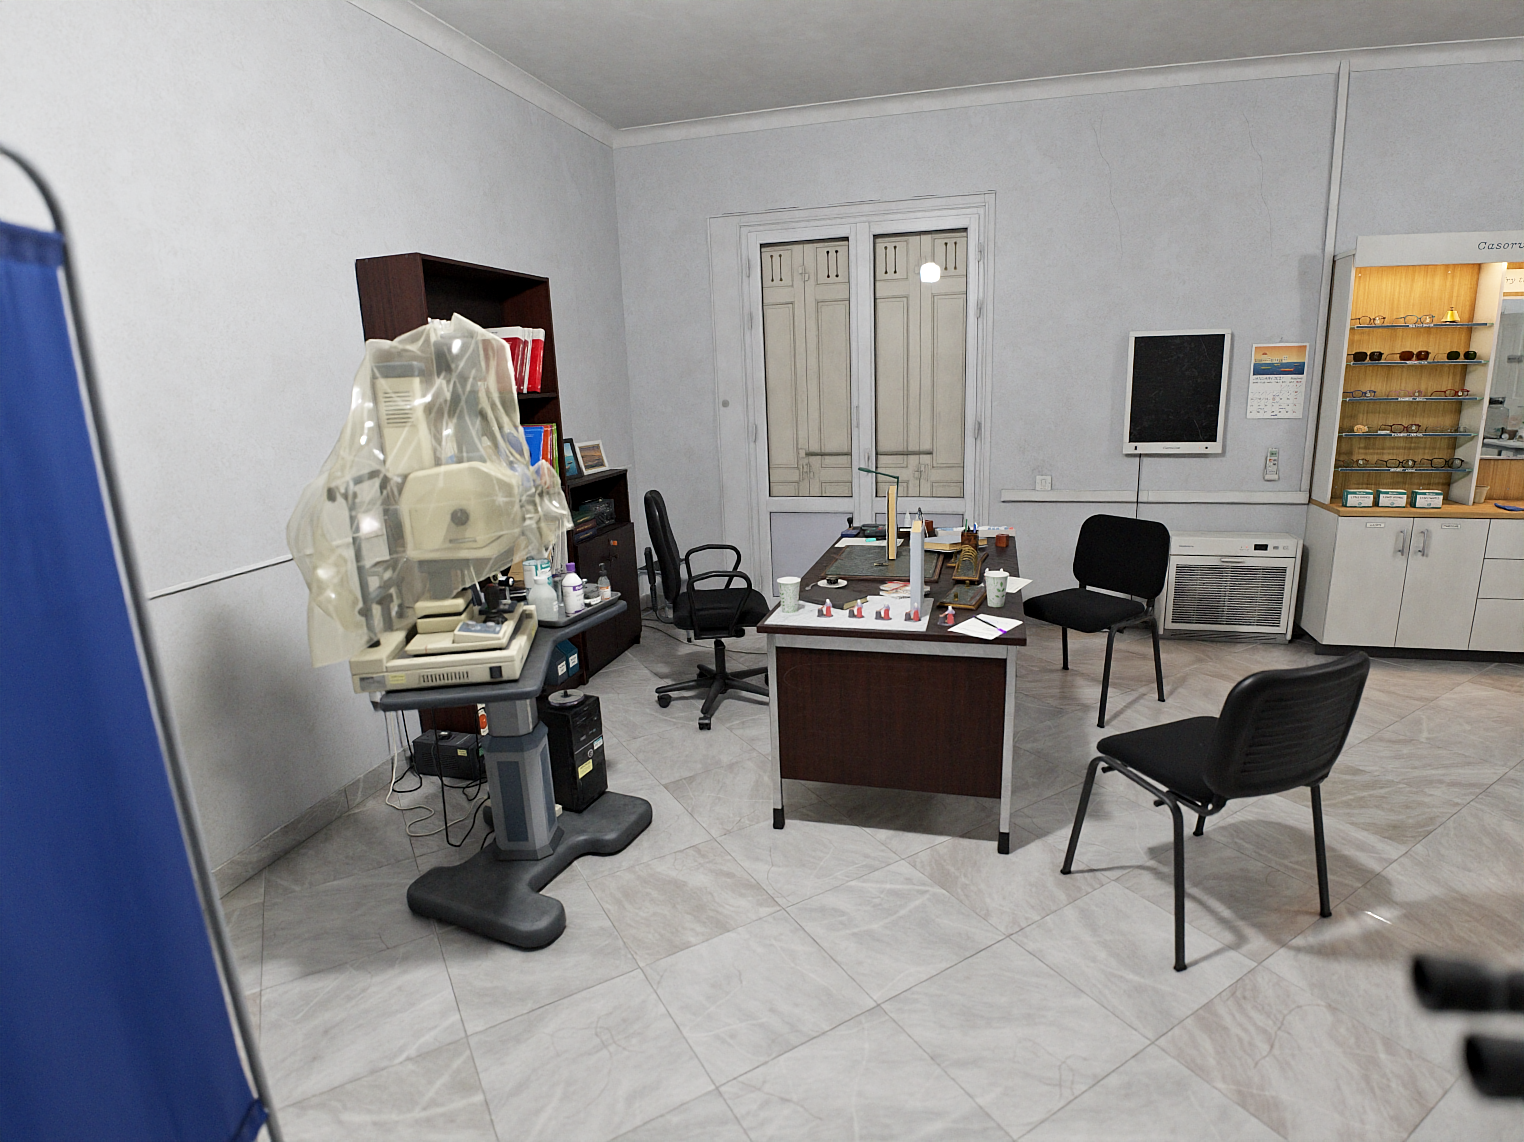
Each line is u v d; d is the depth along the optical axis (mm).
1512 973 451
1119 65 3989
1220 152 4082
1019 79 4172
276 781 2687
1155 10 3353
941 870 2512
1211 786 1943
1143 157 4182
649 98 4288
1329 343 4104
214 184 2387
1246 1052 1772
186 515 2350
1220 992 1955
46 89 1916
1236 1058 1758
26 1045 777
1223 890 2343
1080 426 4590
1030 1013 1925
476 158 3628
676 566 3515
